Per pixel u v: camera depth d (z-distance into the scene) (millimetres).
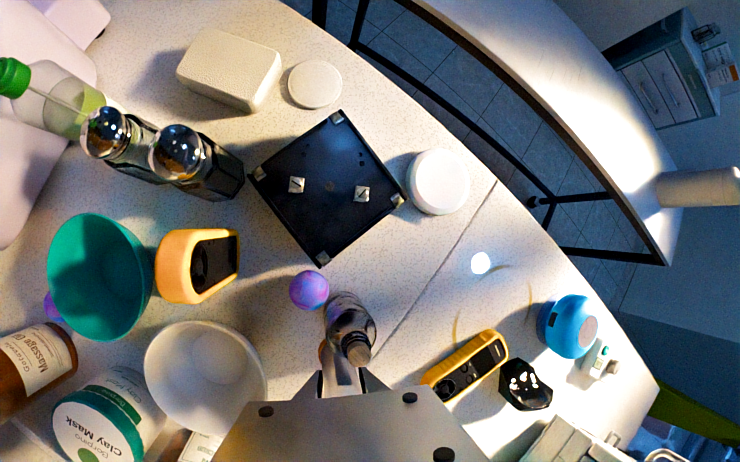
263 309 241
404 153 267
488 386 298
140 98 208
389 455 62
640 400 404
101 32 187
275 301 244
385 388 149
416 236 272
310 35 243
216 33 196
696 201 420
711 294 942
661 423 2026
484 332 287
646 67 717
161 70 211
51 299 163
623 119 478
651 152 511
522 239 301
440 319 280
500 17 397
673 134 1168
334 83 245
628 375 380
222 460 58
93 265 193
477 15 386
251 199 237
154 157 133
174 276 124
